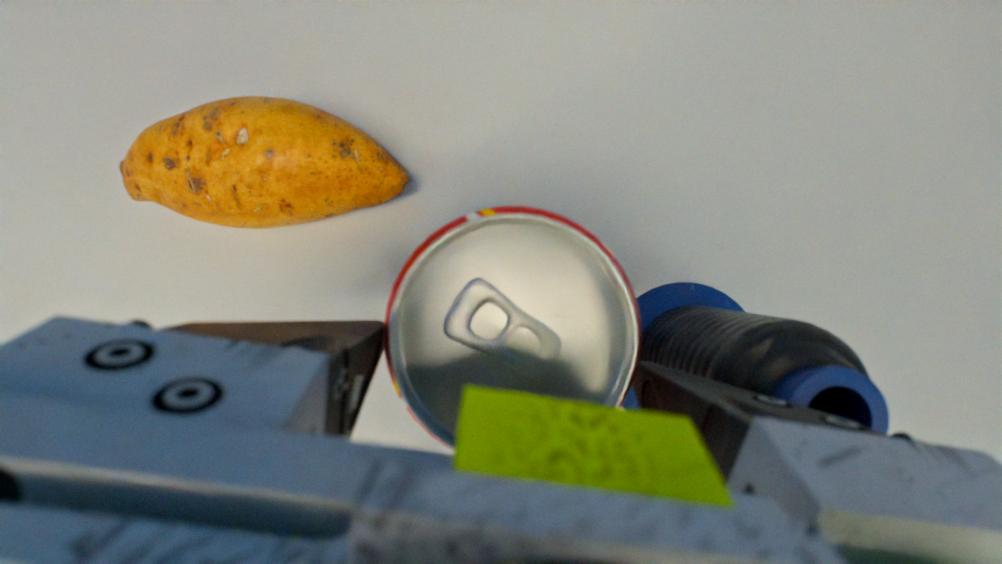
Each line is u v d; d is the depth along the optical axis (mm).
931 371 246
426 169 246
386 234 245
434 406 131
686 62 249
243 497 57
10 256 244
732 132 248
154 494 57
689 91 248
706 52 249
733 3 250
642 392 145
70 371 71
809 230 247
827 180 248
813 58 249
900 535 73
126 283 244
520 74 248
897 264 247
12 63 246
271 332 104
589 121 248
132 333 81
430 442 243
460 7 248
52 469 55
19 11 246
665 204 247
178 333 83
